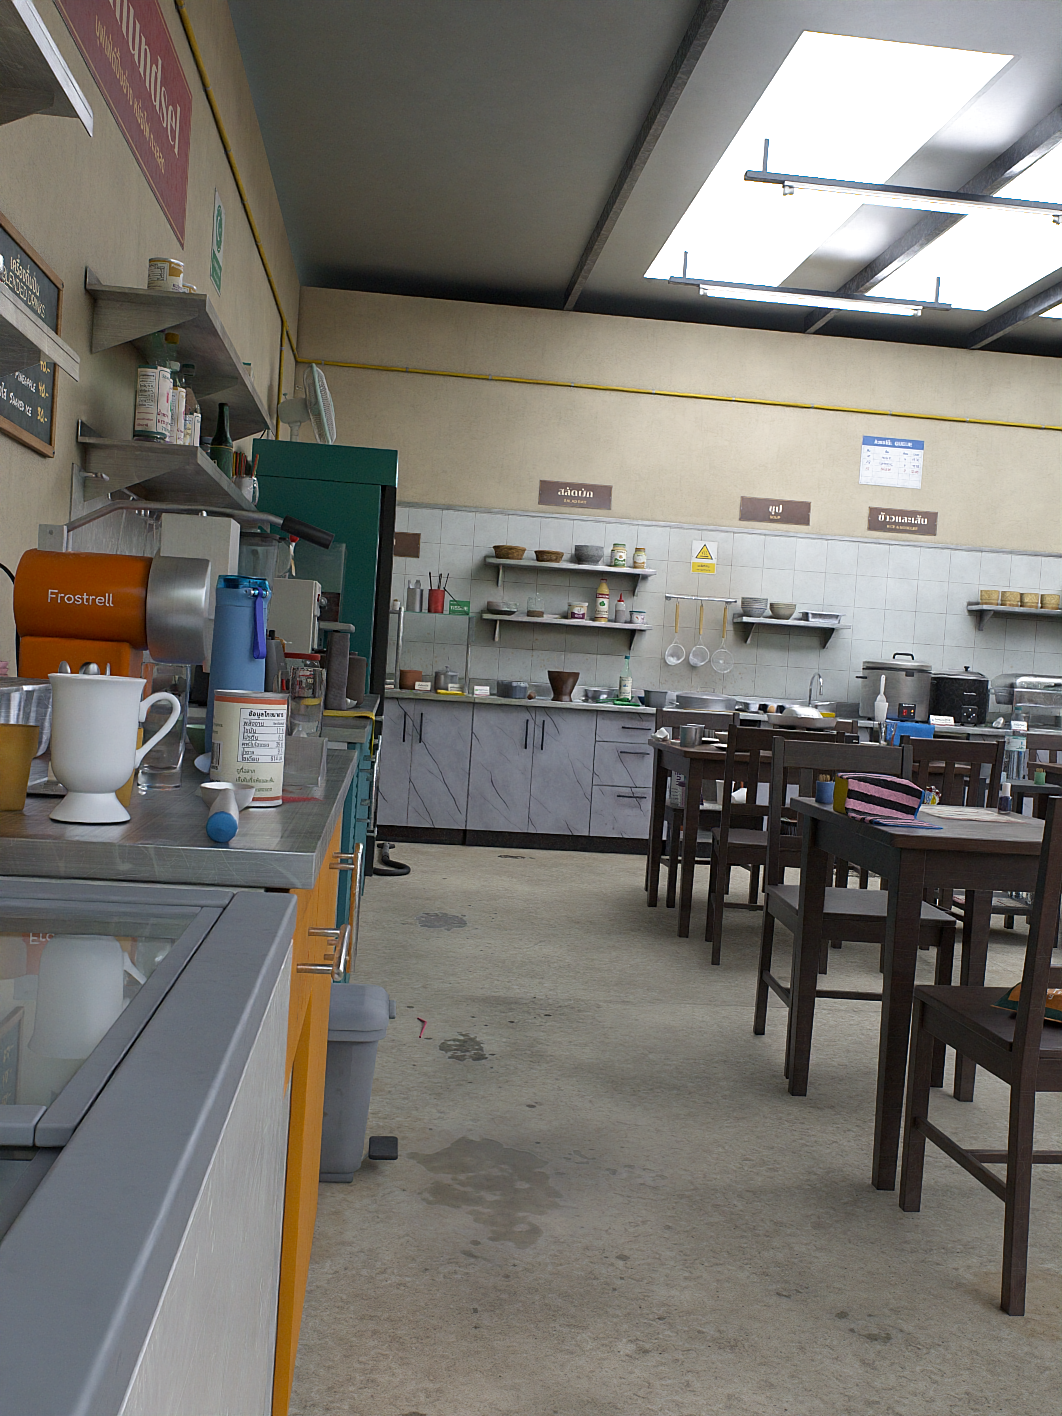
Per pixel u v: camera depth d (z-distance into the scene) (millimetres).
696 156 5617
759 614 7839
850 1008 4188
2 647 2303
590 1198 2544
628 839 7418
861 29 4442
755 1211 2534
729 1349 2006
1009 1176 2198
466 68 4929
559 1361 1938
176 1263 457
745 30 4501
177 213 3674
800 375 7981
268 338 6180
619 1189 2598
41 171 2358
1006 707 8191
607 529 7889
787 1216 2521
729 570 7975
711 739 5781
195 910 934
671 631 7953
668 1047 3613
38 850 999
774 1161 2806
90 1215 421
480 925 5123
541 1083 3228
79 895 944
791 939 5255
